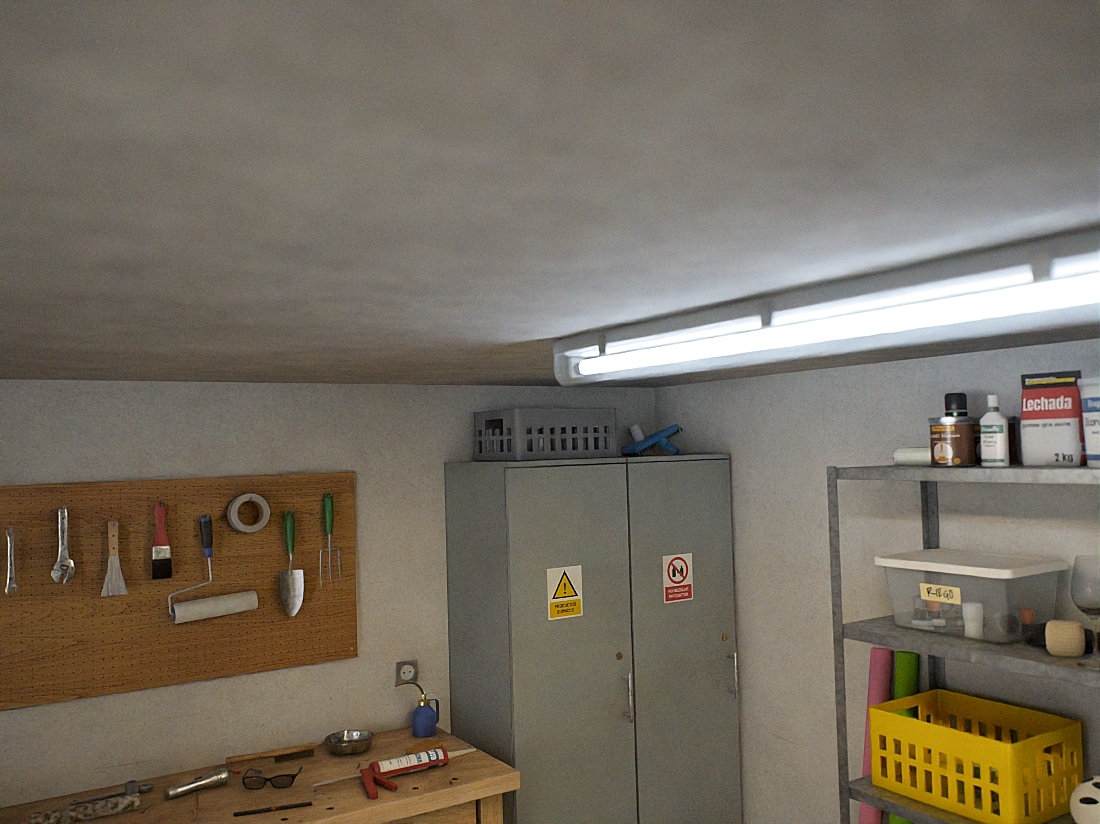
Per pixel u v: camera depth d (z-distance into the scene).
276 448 2.952
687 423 3.605
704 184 0.833
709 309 1.589
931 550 2.561
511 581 2.877
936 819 2.221
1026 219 1.005
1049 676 1.989
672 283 1.342
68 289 1.253
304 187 0.807
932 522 2.695
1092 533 2.322
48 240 0.973
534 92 0.606
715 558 3.322
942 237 1.084
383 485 3.138
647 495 3.173
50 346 1.865
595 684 3.025
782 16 0.508
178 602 2.756
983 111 0.666
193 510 2.790
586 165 0.767
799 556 3.130
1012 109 0.664
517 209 0.902
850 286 1.338
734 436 3.388
